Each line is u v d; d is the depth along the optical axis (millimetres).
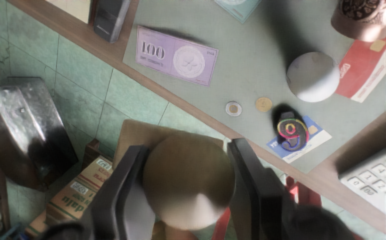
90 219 61
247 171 66
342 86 314
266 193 54
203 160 65
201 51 356
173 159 64
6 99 1441
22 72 1696
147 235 77
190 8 333
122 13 360
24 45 1557
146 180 66
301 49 310
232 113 389
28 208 2893
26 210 2947
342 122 337
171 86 407
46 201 2615
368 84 302
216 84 376
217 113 402
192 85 392
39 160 1664
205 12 329
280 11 297
